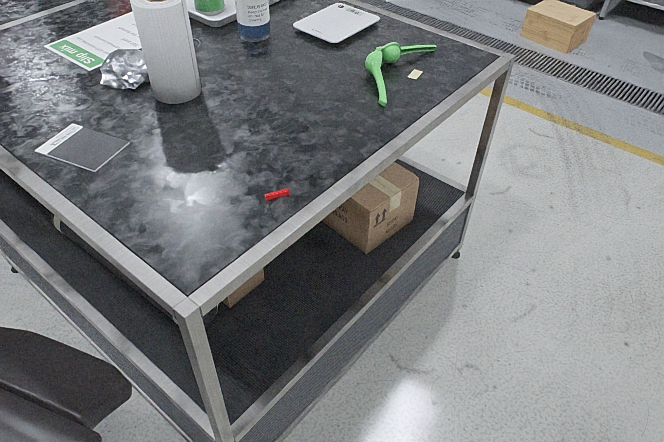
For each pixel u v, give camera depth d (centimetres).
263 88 131.8
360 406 159.6
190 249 93.2
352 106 126.7
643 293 191.9
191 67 122.8
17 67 137.2
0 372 107.0
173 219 98.5
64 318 180.3
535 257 203.5
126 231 96.1
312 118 122.8
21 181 106.1
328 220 166.7
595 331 180.0
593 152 251.6
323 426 155.0
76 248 160.2
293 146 115.0
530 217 219.2
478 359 171.6
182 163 110.3
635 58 318.9
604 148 254.0
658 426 156.6
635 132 263.9
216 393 102.9
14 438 90.5
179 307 84.4
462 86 134.0
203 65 139.5
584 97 286.5
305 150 114.1
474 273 197.3
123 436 152.0
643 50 326.4
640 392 164.3
